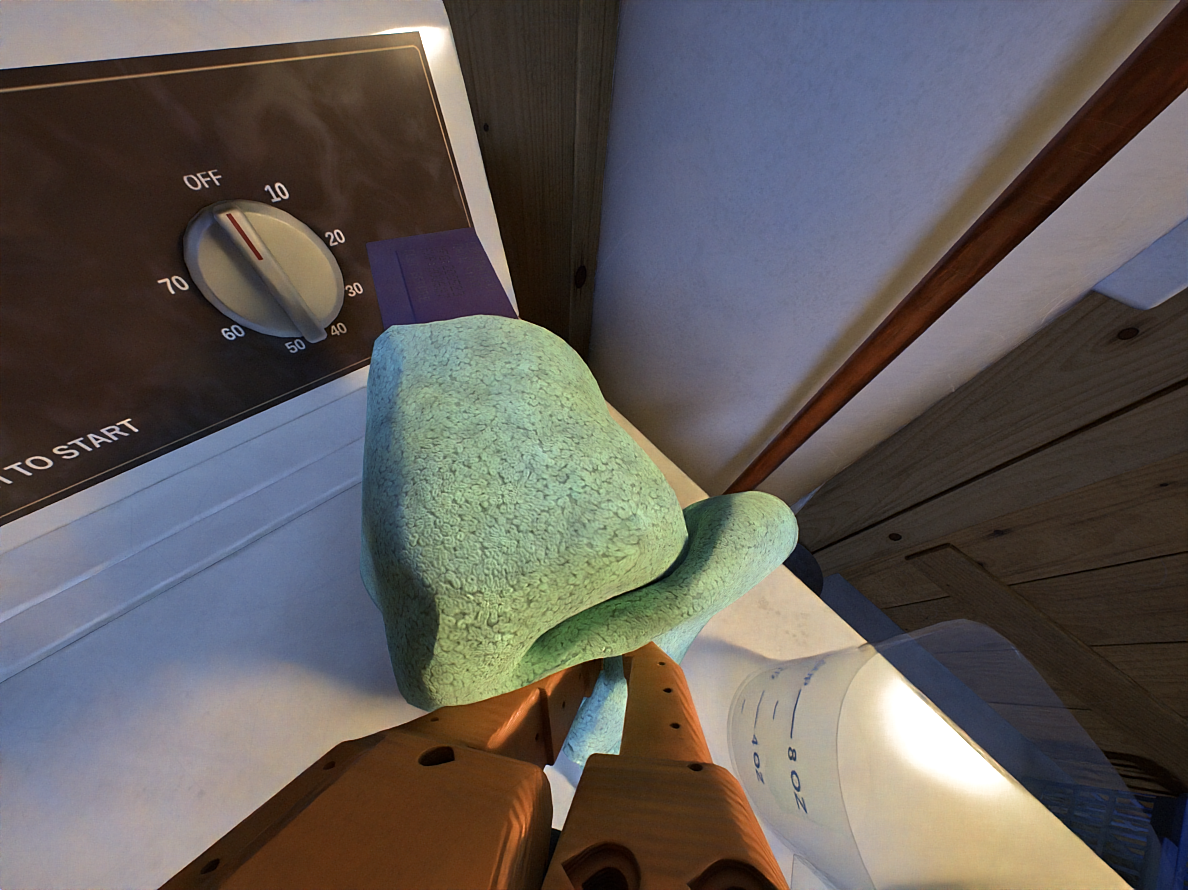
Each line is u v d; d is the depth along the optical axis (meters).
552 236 0.563
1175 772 0.707
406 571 0.063
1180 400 0.460
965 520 0.730
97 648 0.164
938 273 0.181
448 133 0.203
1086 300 0.484
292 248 0.181
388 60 0.173
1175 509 0.540
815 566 1.078
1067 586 0.694
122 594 0.176
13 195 0.132
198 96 0.145
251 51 0.148
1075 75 0.150
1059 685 0.804
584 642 0.076
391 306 0.101
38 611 0.170
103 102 0.133
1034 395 0.570
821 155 0.200
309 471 0.216
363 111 0.177
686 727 0.059
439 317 0.099
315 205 0.184
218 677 0.161
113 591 0.176
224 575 0.183
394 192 0.201
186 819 0.138
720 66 0.205
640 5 0.238
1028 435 0.600
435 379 0.077
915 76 0.165
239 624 0.172
